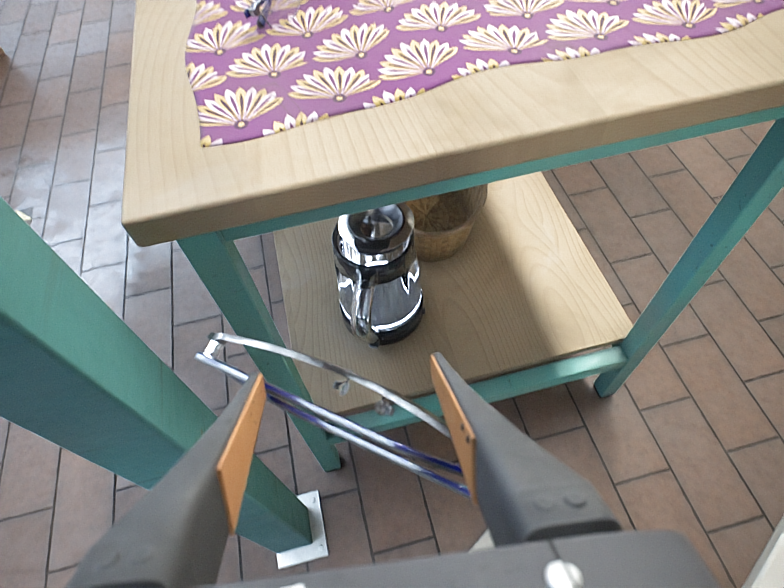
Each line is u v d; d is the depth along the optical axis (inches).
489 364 36.26
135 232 14.44
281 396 8.02
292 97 16.76
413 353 37.06
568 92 16.18
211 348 8.33
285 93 16.90
